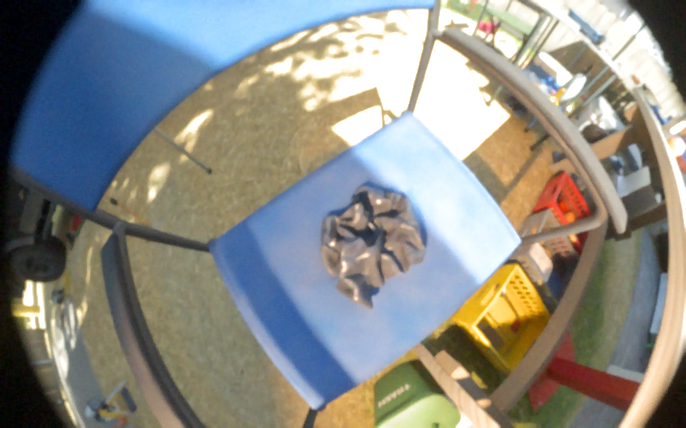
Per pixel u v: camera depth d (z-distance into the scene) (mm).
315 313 311
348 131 911
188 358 650
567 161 707
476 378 615
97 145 82
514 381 402
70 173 64
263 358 669
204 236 802
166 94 115
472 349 657
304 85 1016
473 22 1395
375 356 293
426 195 356
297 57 1117
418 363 655
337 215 357
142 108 104
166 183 889
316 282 326
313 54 1117
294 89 995
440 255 333
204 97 1070
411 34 1189
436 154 366
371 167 375
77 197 80
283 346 287
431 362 494
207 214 828
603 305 596
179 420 76
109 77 58
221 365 652
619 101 805
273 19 125
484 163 862
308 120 937
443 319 307
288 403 616
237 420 571
